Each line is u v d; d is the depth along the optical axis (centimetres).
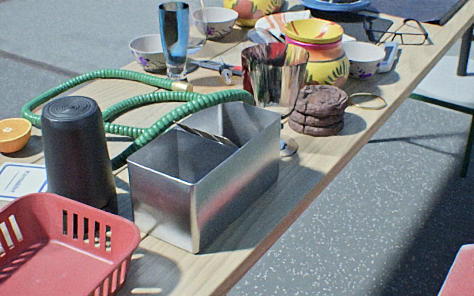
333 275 183.8
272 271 185.3
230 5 137.1
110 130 95.1
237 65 122.2
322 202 215.9
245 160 77.3
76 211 72.2
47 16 386.3
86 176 73.3
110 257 71.7
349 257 190.8
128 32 358.8
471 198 217.9
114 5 403.4
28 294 66.8
